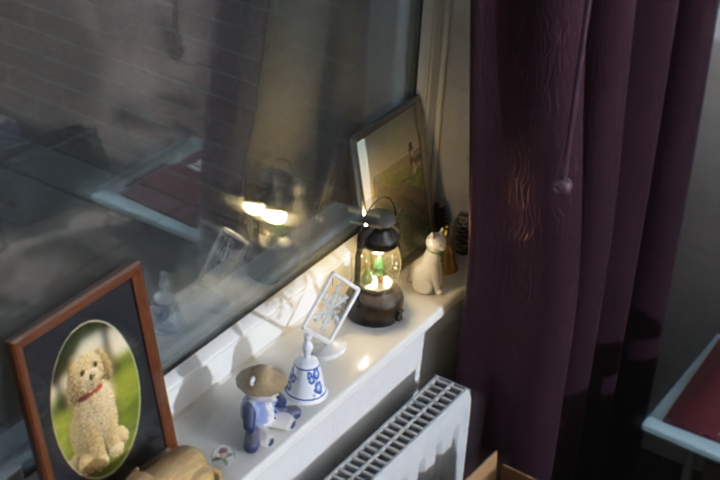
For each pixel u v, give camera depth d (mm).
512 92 2271
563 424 2735
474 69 2266
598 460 2997
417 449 2385
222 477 2097
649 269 2905
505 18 2229
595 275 2567
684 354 3447
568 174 2309
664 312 2969
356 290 2366
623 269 2754
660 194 2820
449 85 2568
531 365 2474
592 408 2920
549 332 2437
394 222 2359
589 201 2491
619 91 2407
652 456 3586
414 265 2503
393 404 2522
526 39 2217
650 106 2584
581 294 2582
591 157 2454
